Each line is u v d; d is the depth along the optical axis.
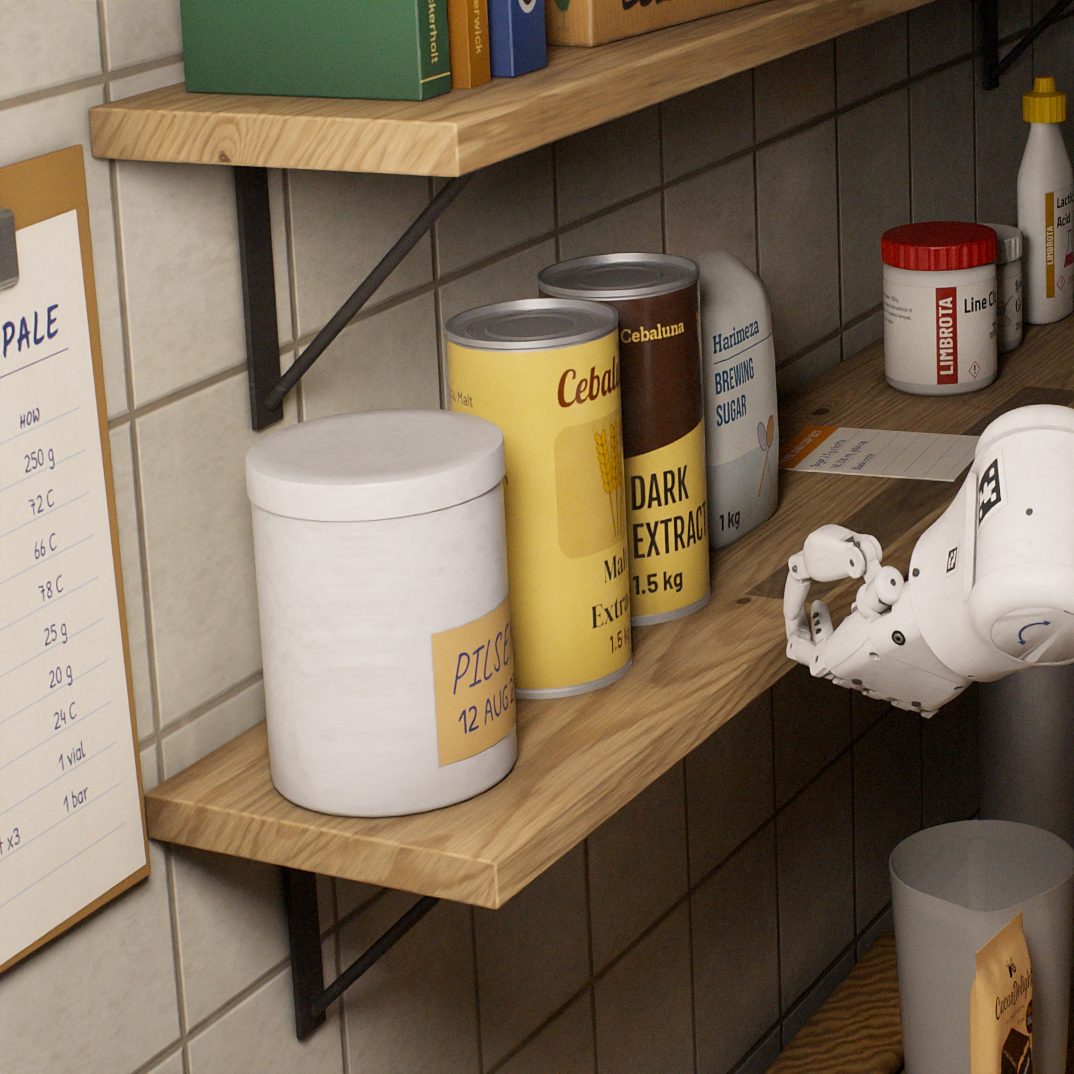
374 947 1.587
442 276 1.708
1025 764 2.264
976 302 2.126
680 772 2.048
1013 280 2.240
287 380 1.530
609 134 1.885
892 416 2.092
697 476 1.692
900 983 2.107
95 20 1.397
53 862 1.394
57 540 1.384
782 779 2.211
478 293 1.748
